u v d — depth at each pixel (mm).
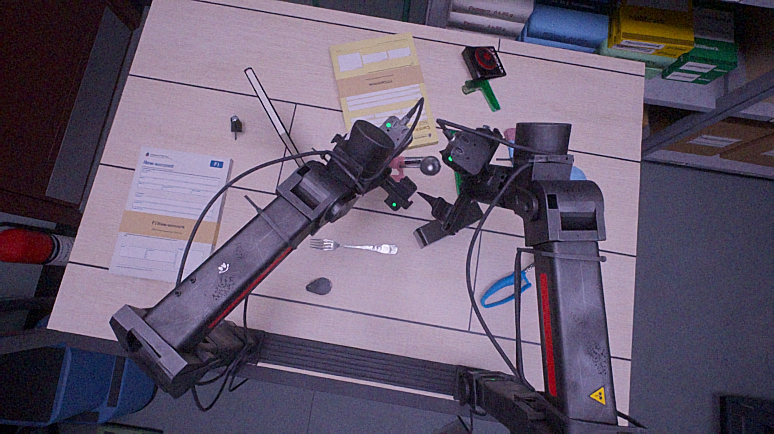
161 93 895
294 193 439
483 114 906
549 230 365
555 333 360
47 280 1483
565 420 342
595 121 909
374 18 945
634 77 933
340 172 477
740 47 1220
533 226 400
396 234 848
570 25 1041
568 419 340
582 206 370
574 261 365
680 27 1047
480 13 1028
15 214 1311
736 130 1363
